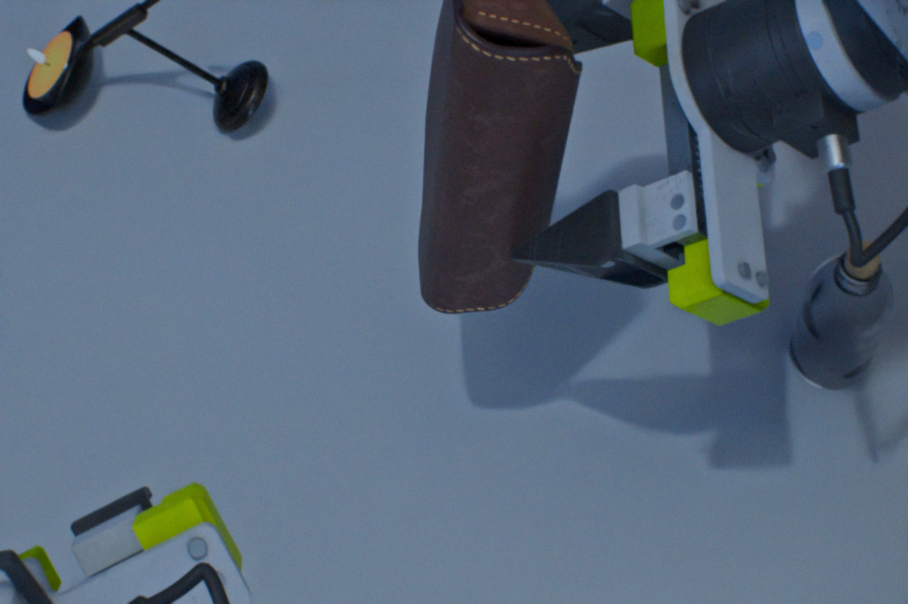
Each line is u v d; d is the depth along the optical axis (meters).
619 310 0.914
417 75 0.976
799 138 0.654
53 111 0.939
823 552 0.857
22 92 0.977
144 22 0.995
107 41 0.921
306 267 0.927
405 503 0.872
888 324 0.907
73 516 0.872
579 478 0.876
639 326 0.910
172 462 0.883
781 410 0.888
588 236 0.683
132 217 0.942
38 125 0.968
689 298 0.667
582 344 0.906
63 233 0.939
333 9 0.996
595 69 0.975
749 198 0.678
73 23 0.965
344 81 0.975
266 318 0.915
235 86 0.943
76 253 0.934
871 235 0.929
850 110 0.652
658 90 0.969
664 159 0.951
